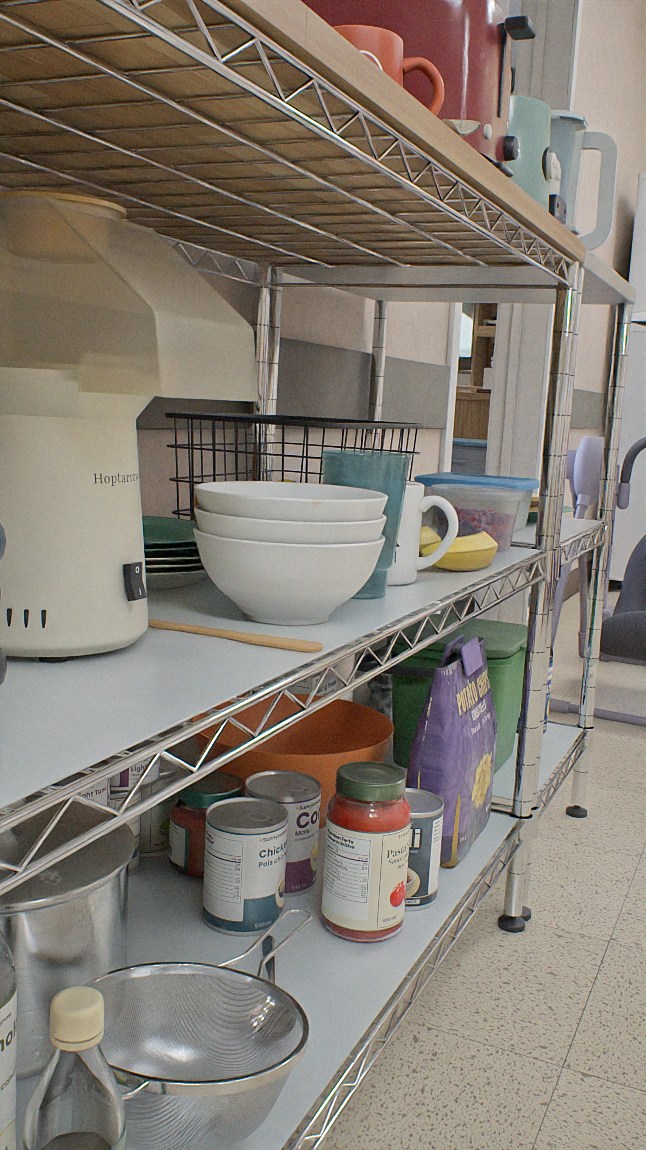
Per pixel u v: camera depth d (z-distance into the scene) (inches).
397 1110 41.25
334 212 41.44
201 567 36.87
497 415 130.23
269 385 59.49
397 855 41.07
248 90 21.15
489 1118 41.08
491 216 40.46
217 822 41.14
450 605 38.30
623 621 96.40
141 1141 29.80
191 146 31.39
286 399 63.75
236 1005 33.41
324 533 30.04
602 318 159.29
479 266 53.10
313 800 44.83
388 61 34.41
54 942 31.80
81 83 25.79
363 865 40.67
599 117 140.79
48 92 26.74
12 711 22.02
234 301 57.90
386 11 38.63
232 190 38.14
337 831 41.01
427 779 47.77
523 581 131.47
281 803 44.13
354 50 24.63
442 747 47.31
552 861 65.00
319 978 38.72
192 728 21.89
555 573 54.20
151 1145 27.84
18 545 25.28
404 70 35.37
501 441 130.43
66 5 20.58
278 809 43.15
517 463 129.96
